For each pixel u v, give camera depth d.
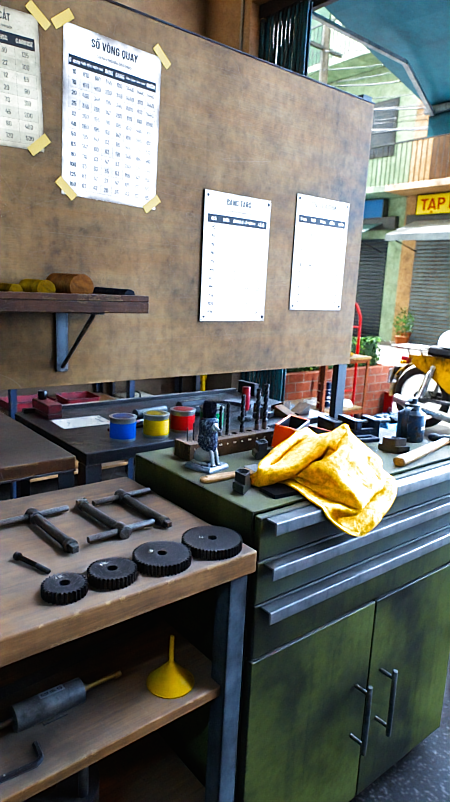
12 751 0.852
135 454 1.311
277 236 1.471
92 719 0.919
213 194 1.319
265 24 3.547
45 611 0.769
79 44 1.073
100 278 1.185
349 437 1.141
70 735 0.886
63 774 0.829
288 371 5.124
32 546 0.949
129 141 1.169
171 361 1.335
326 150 1.525
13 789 0.791
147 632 1.149
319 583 1.133
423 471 1.315
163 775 1.150
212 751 1.045
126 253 1.211
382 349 12.584
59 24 1.044
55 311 0.951
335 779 1.311
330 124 1.517
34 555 0.919
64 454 1.280
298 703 1.166
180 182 1.262
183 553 0.916
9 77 1.008
